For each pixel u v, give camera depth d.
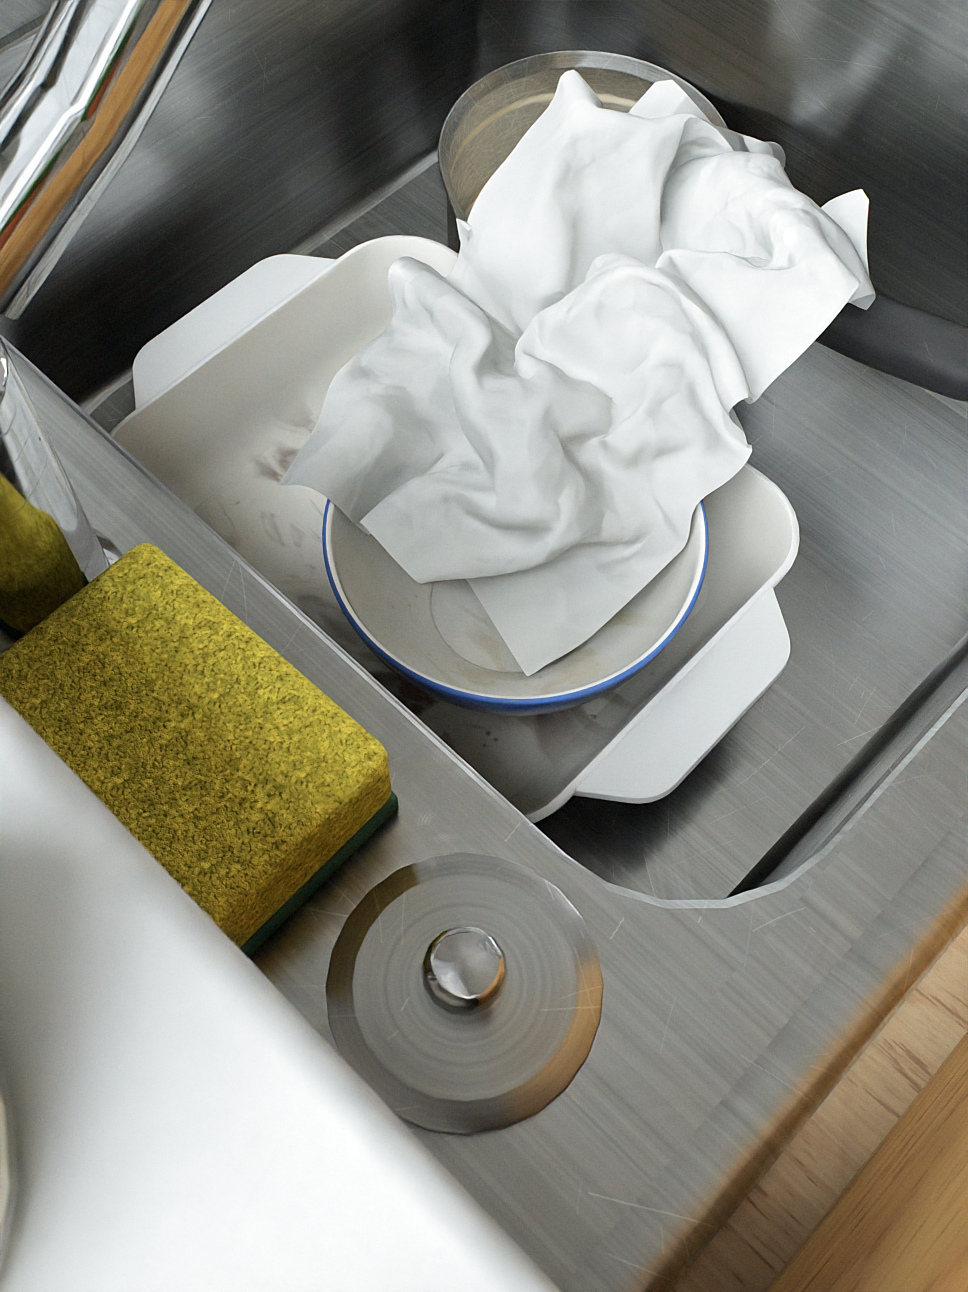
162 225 0.581
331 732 0.303
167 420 0.553
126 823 0.292
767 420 0.610
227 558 0.372
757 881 0.504
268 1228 0.148
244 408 0.583
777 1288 0.279
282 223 0.637
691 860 0.510
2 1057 0.156
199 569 0.370
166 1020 0.158
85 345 0.591
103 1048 0.156
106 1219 0.148
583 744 0.524
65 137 0.252
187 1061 0.156
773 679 0.488
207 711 0.305
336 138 0.629
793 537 0.516
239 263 0.632
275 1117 0.153
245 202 0.610
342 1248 0.147
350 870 0.329
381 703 0.351
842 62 0.549
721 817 0.519
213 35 0.538
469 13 0.641
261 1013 0.159
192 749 0.301
